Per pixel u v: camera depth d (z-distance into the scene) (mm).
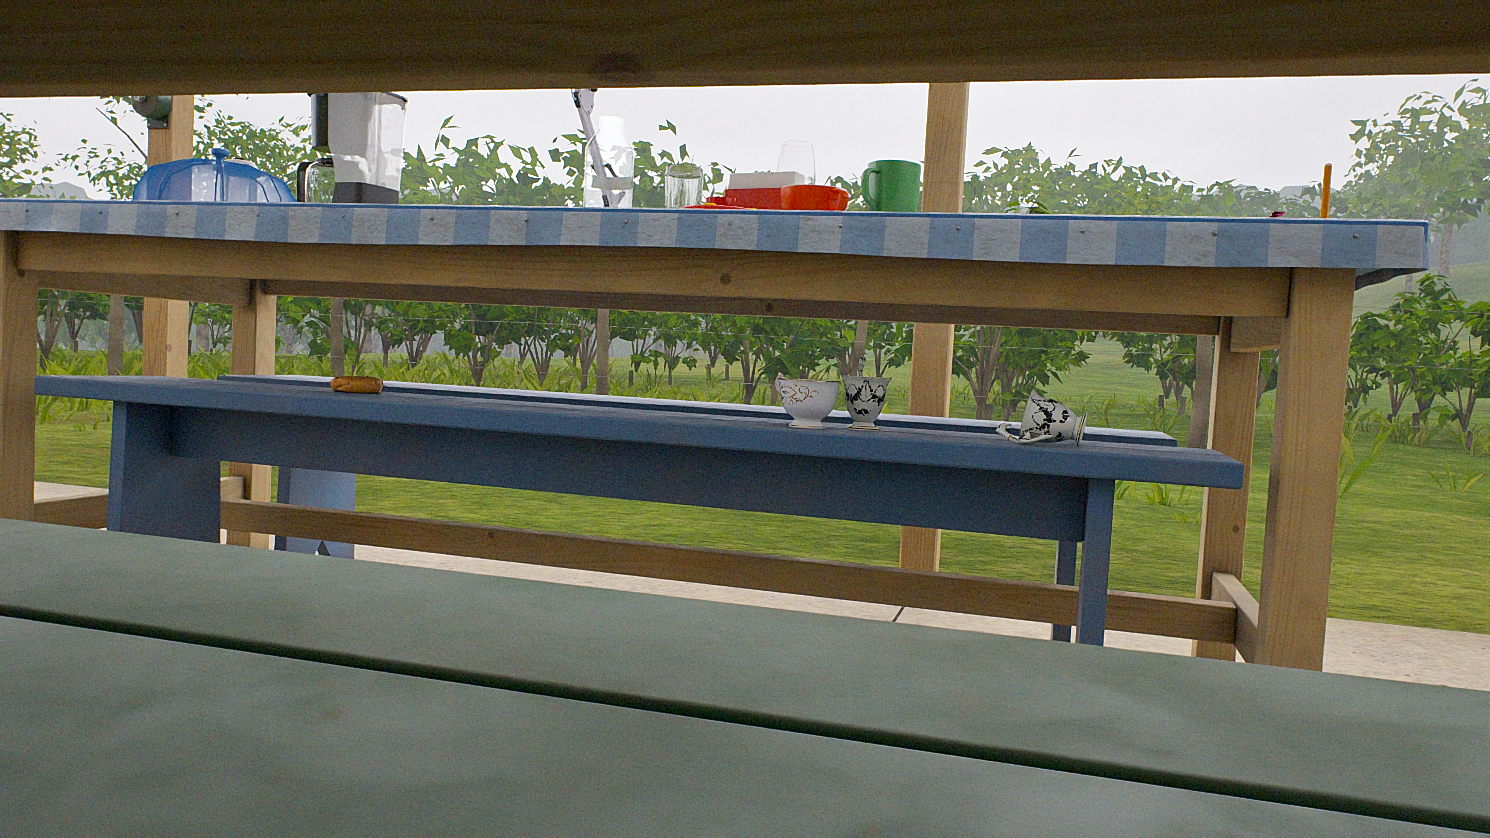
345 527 2172
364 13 384
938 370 2609
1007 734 292
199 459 2078
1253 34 307
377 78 387
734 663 345
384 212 1687
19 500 2017
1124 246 1390
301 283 2565
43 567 427
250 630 353
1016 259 1427
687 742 272
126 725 263
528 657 339
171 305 3237
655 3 355
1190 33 311
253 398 1804
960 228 1448
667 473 1733
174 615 366
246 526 2236
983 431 1957
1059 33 321
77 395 1908
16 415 2000
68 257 1946
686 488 1725
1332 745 297
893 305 2186
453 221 1654
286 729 266
